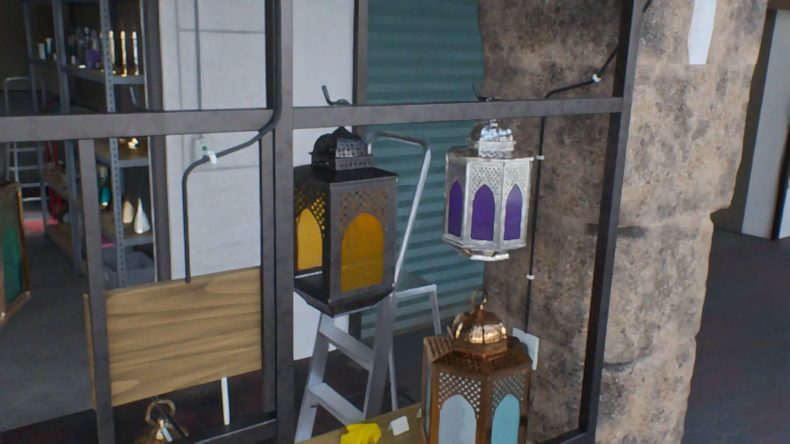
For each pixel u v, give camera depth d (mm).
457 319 1601
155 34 3256
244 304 1053
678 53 1541
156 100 3321
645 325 1701
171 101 3332
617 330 1667
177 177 3426
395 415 1912
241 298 1048
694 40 1581
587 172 1607
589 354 1579
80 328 4387
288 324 1090
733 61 1669
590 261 1645
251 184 3656
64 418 3376
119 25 5009
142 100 4779
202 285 1008
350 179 1208
